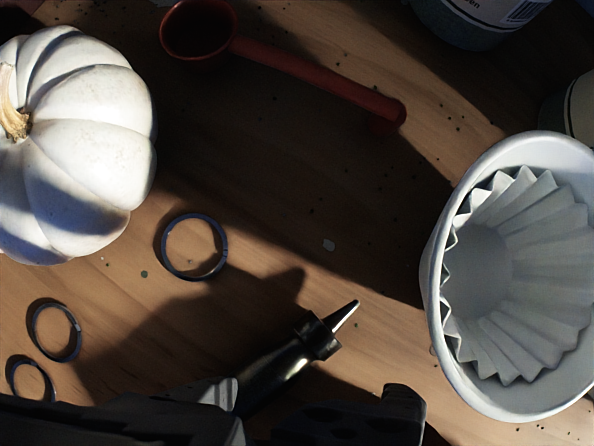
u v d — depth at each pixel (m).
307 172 0.192
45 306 0.172
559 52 0.215
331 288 0.188
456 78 0.204
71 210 0.127
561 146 0.126
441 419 0.187
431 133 0.200
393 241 0.193
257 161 0.190
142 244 0.182
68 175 0.124
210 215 0.186
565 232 0.152
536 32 0.214
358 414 0.054
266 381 0.160
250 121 0.192
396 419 0.052
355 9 0.203
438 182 0.197
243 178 0.189
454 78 0.204
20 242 0.126
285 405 0.181
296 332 0.168
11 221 0.122
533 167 0.142
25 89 0.122
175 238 0.184
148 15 0.192
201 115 0.190
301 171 0.192
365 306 0.189
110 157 0.129
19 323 0.171
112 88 0.129
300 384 0.183
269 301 0.185
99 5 0.190
